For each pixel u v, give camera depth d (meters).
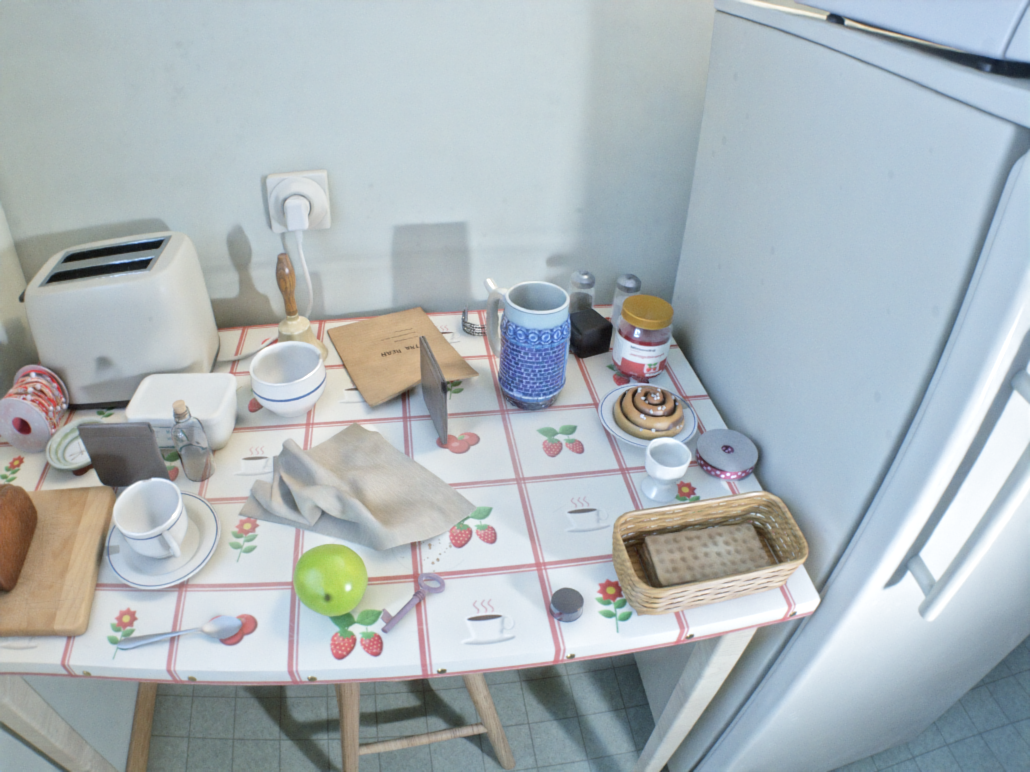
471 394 0.853
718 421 0.825
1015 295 0.366
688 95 0.865
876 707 0.836
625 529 0.644
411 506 0.695
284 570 0.623
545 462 0.759
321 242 0.928
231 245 0.904
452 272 0.992
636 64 0.829
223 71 0.747
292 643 0.559
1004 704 1.176
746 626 0.607
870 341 0.547
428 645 0.568
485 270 0.999
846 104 0.527
